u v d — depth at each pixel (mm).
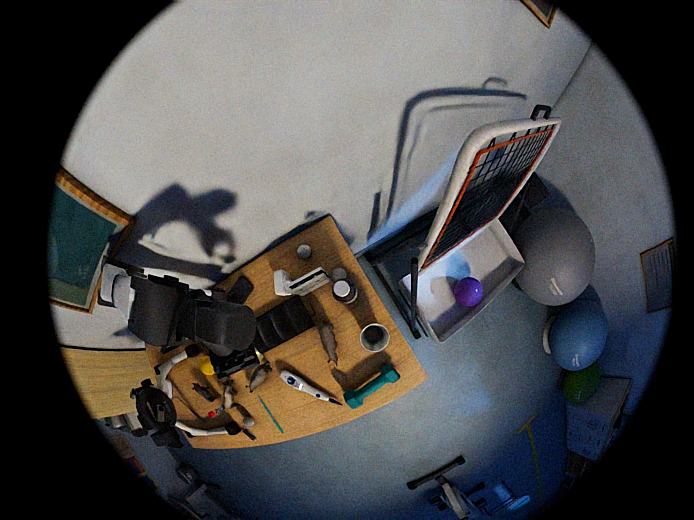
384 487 763
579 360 591
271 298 542
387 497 704
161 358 447
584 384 558
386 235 1277
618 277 492
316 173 428
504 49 192
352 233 912
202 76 104
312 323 510
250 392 450
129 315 93
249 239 494
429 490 706
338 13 107
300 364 487
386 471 839
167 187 199
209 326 147
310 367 485
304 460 871
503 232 1015
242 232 449
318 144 349
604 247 623
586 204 707
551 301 806
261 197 390
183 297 157
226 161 254
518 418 892
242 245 496
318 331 516
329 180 479
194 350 455
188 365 457
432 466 829
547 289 790
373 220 909
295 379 452
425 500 644
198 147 193
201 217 313
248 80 155
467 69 271
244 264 589
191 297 168
